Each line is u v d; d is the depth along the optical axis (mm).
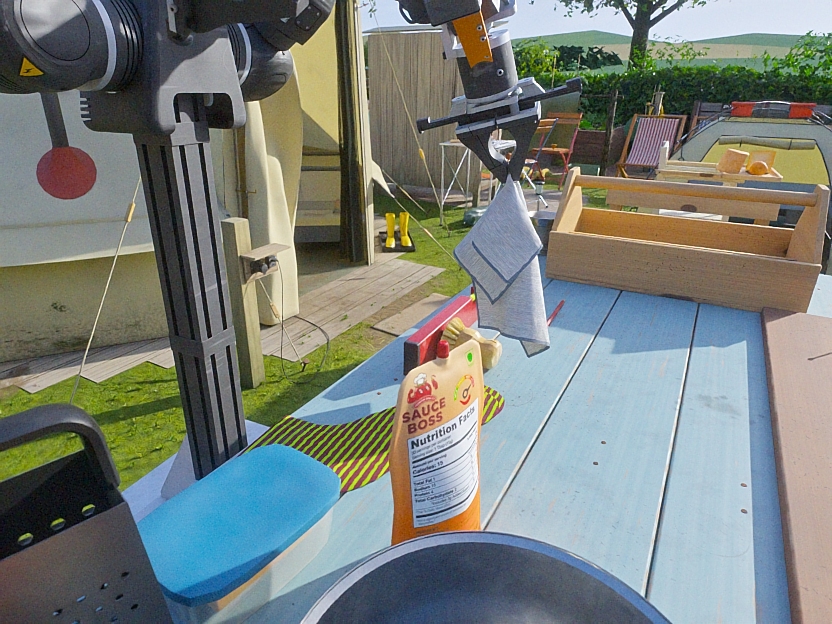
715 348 829
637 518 499
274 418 1958
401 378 734
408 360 728
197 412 780
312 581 432
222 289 740
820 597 400
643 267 1030
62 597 238
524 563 341
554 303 996
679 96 9307
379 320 2790
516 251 604
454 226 4697
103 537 245
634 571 444
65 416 239
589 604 324
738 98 8916
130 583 260
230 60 643
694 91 9195
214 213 702
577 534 480
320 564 447
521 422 640
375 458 568
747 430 630
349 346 2507
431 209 5341
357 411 658
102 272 2338
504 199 599
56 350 2382
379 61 5404
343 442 593
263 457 489
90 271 2319
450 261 3750
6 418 234
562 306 983
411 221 4854
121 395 2092
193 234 685
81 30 486
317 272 3482
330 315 2835
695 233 1217
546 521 494
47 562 230
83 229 2239
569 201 1155
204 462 816
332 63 3195
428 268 3589
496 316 691
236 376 798
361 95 3166
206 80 615
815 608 392
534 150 6460
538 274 636
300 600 416
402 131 5535
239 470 473
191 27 328
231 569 376
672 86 9266
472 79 534
